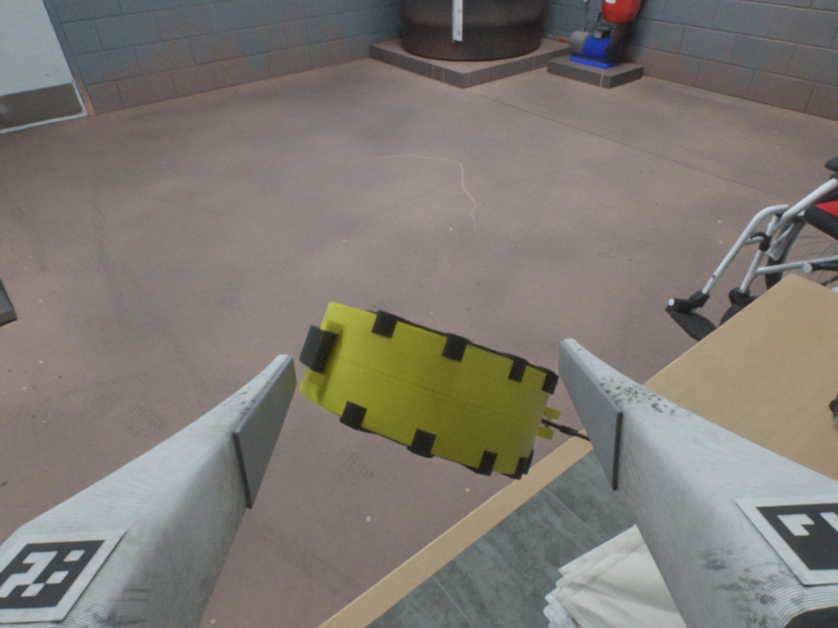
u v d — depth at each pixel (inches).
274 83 179.16
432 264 92.68
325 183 118.65
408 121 147.90
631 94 161.42
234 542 54.31
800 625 2.55
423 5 171.25
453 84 171.87
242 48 173.97
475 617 15.38
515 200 110.29
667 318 79.97
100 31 149.61
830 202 61.67
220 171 124.97
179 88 168.46
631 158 125.17
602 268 90.52
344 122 148.49
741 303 70.24
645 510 4.15
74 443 64.51
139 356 76.23
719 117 144.61
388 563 52.26
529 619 15.30
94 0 145.58
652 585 15.45
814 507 3.09
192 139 141.22
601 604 15.09
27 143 141.80
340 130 143.77
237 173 123.87
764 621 2.68
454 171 121.92
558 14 192.24
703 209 105.48
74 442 64.63
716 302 82.66
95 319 83.03
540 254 94.32
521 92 165.43
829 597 2.55
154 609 3.22
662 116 146.23
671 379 22.46
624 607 15.01
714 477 3.44
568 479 18.82
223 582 51.21
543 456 61.47
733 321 25.25
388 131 142.36
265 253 96.72
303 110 157.15
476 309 82.72
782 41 142.97
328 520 55.94
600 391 5.00
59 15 142.70
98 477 60.70
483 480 59.21
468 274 90.08
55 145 140.21
